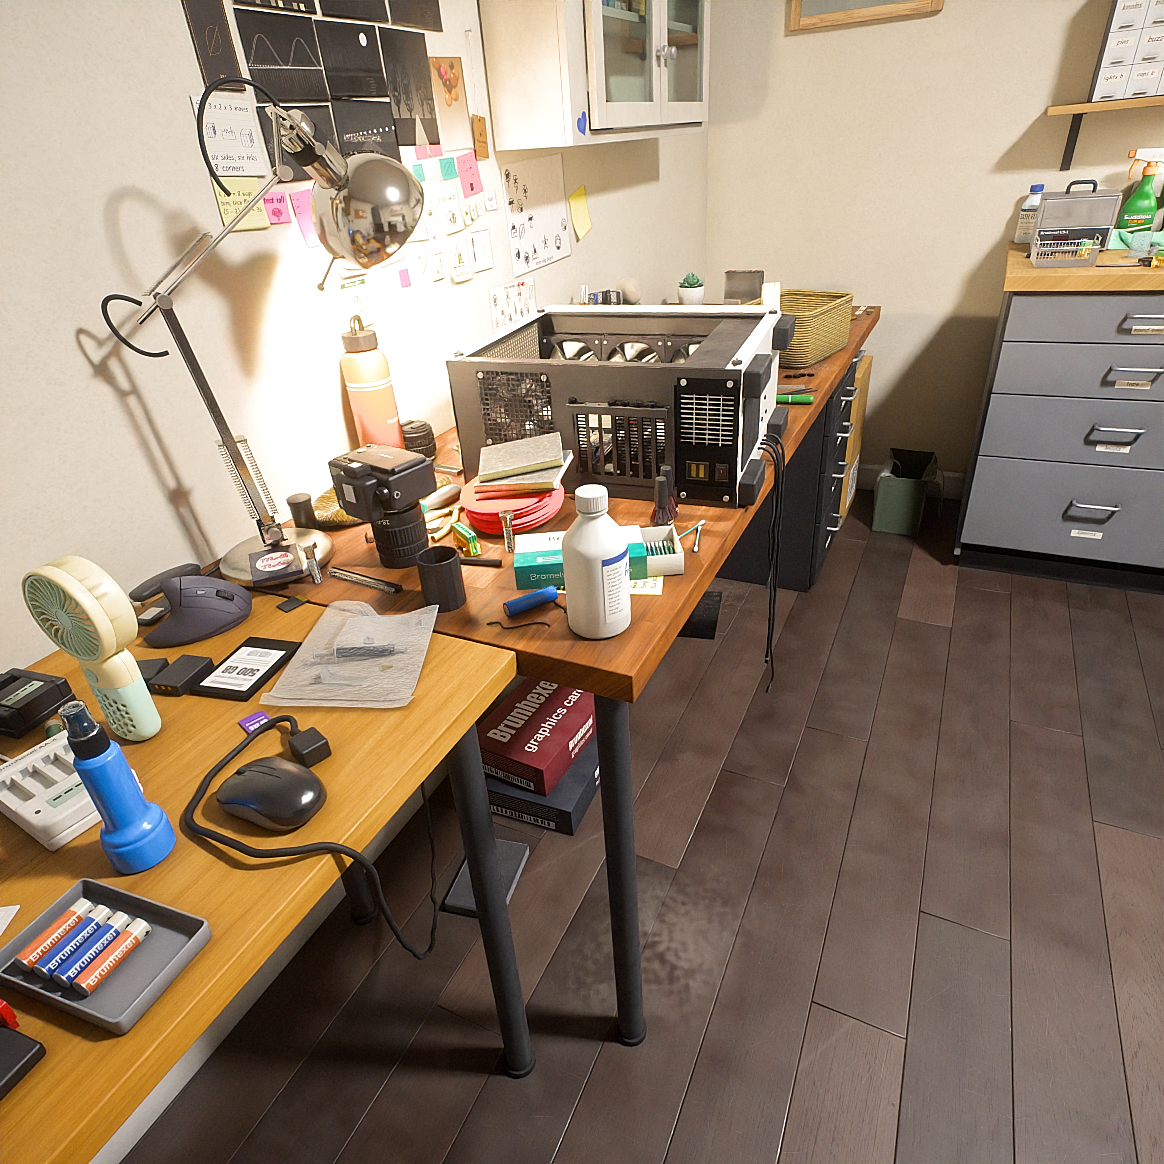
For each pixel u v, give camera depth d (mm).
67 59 837
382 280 1306
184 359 915
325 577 1013
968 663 1970
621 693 806
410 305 1380
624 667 800
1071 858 1451
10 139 801
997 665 1957
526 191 1656
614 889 1030
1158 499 2027
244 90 1020
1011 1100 1113
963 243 2435
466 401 1185
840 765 1686
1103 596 2199
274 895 585
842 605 2238
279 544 1044
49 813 637
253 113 1041
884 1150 1068
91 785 574
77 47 844
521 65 1432
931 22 2225
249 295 1076
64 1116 464
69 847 641
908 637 2083
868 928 1348
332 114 1159
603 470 1162
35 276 838
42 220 836
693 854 1503
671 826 1566
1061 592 2229
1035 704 1822
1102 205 2035
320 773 695
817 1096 1128
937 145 2347
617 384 1086
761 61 2437
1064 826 1515
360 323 1194
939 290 2522
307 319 1174
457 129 1419
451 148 1411
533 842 1553
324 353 1216
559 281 1851
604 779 932
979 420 2316
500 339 1312
